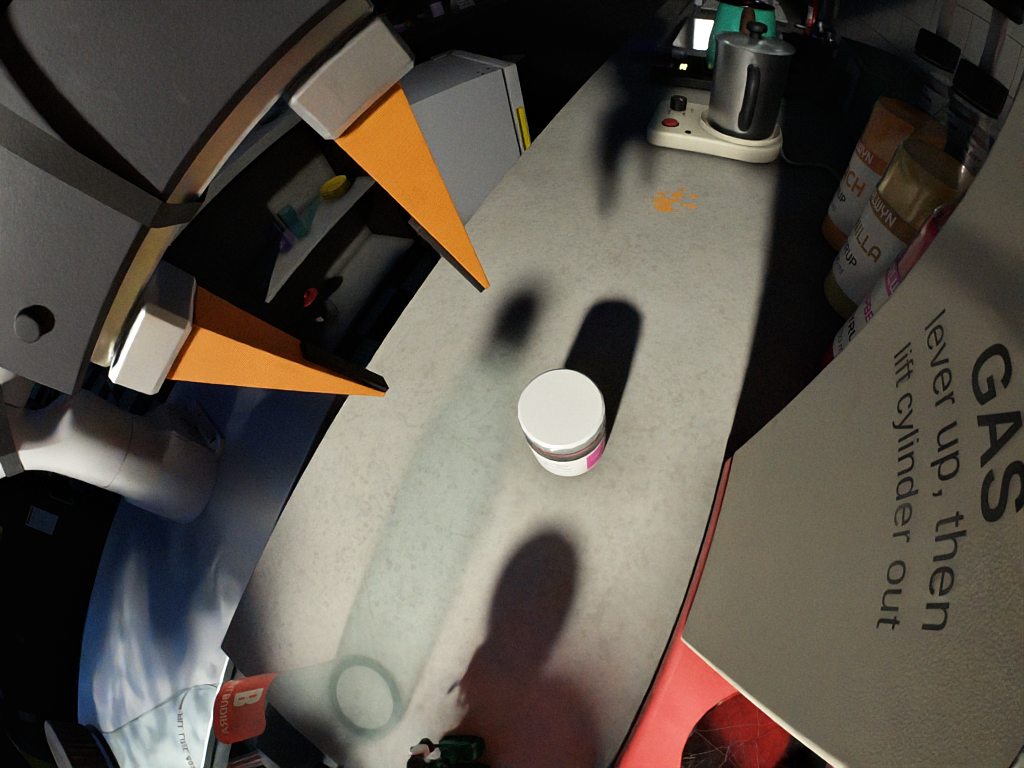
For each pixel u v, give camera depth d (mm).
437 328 344
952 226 52
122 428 306
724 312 299
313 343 1521
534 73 2178
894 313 76
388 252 1731
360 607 231
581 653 197
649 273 333
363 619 226
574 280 344
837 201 282
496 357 316
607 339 306
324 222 1318
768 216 348
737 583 131
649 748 144
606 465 255
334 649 216
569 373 215
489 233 400
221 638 314
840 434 93
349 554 252
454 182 1112
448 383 312
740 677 90
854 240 230
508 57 2041
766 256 321
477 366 315
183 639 313
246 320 76
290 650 217
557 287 343
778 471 135
